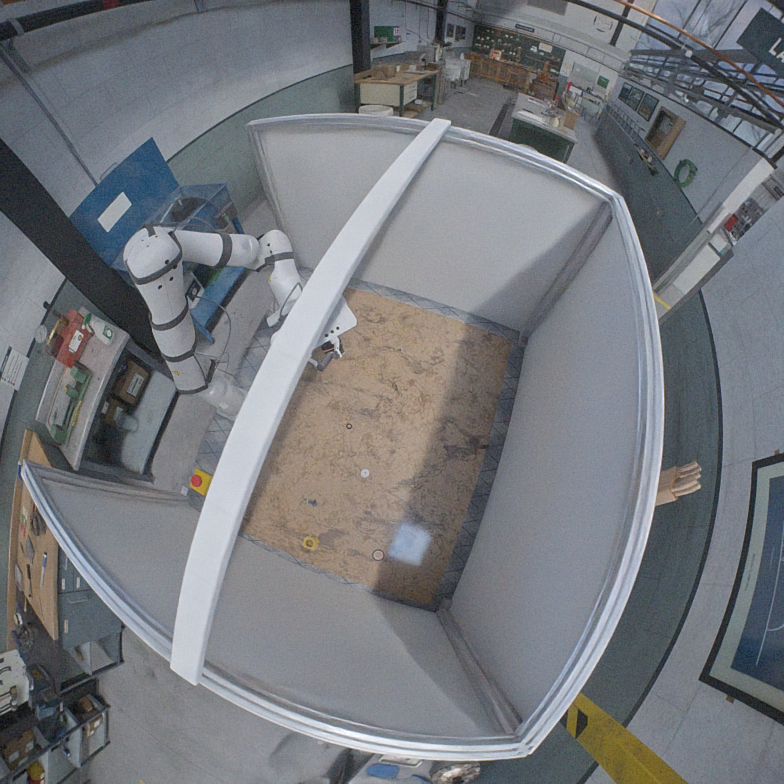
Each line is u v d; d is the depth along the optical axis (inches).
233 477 9.77
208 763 33.14
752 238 15.67
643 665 19.72
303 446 38.28
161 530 22.39
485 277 36.00
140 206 47.81
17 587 21.62
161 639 7.94
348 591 31.24
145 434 65.75
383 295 44.84
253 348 42.40
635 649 23.99
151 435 65.71
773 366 14.86
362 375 41.02
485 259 33.15
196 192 57.94
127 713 35.31
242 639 13.22
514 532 24.87
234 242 19.61
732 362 25.23
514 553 22.92
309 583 29.15
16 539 25.86
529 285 33.96
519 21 104.26
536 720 6.91
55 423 40.44
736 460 21.17
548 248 27.47
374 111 91.91
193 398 75.30
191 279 69.48
